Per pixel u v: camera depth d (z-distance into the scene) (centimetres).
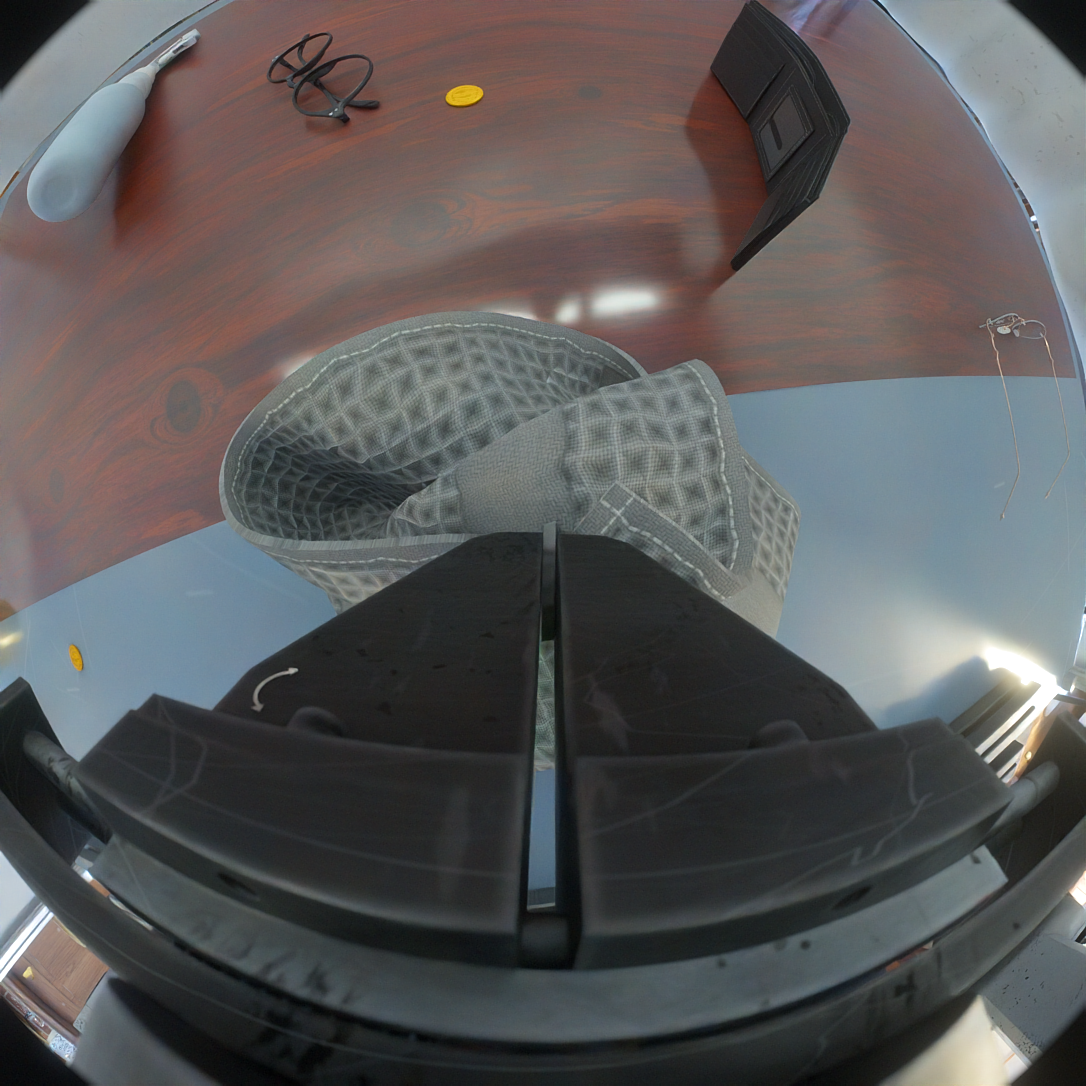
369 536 15.3
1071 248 12.4
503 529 10.4
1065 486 20.4
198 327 16.1
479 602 6.3
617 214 16.6
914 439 18.9
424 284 16.7
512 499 9.9
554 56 14.4
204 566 18.0
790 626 19.9
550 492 9.7
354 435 10.1
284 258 15.9
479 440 10.0
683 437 9.8
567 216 16.5
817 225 16.8
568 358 13.3
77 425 16.0
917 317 17.7
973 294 17.5
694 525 9.9
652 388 10.1
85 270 14.0
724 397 10.0
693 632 5.6
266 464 12.4
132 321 15.4
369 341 9.7
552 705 13.3
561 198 16.3
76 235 13.0
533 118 15.4
